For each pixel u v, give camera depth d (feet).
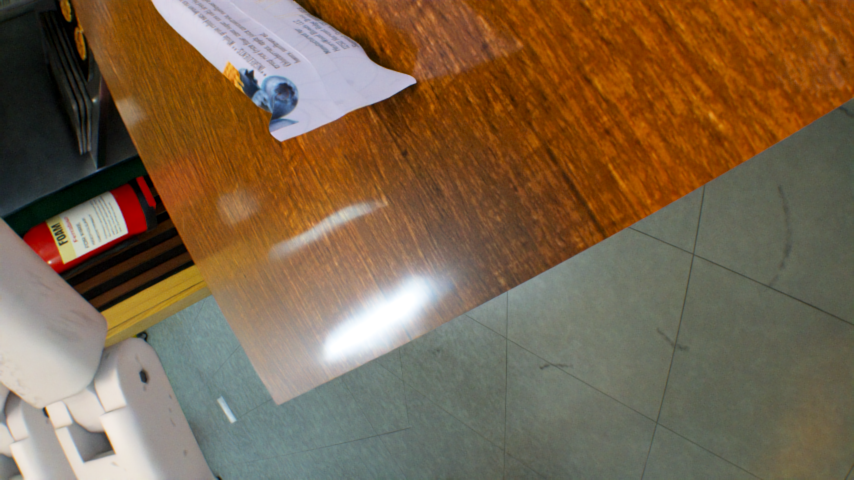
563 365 4.471
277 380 1.675
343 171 0.991
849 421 2.871
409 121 0.825
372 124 0.886
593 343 4.158
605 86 0.588
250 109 1.144
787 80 0.451
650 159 0.585
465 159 0.777
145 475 0.224
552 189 0.694
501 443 5.501
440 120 0.781
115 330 5.420
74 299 0.220
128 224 5.318
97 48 1.804
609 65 0.575
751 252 3.023
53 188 5.454
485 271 0.837
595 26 0.567
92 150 5.581
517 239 0.767
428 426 6.375
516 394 5.031
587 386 4.370
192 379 14.544
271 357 1.628
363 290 1.100
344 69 0.743
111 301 5.498
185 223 1.726
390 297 1.043
